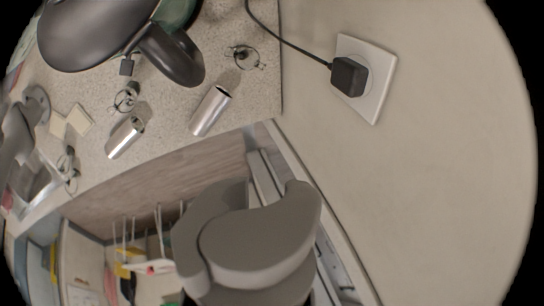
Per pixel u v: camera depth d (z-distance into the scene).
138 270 1.527
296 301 0.050
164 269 1.695
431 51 0.066
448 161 0.086
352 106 0.183
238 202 0.137
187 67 0.106
